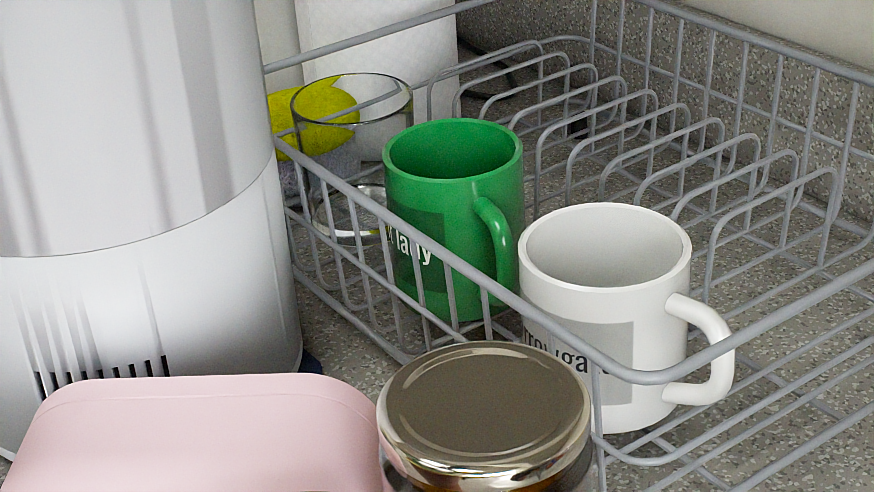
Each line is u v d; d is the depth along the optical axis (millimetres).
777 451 678
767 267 831
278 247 709
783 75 887
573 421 492
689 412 674
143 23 578
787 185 722
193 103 613
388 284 704
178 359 664
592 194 929
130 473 552
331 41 953
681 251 653
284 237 724
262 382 597
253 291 687
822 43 875
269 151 689
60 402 598
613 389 643
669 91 990
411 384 521
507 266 696
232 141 643
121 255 623
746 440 687
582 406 500
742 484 623
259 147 671
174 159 616
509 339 749
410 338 789
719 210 853
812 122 824
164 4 582
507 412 501
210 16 608
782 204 899
